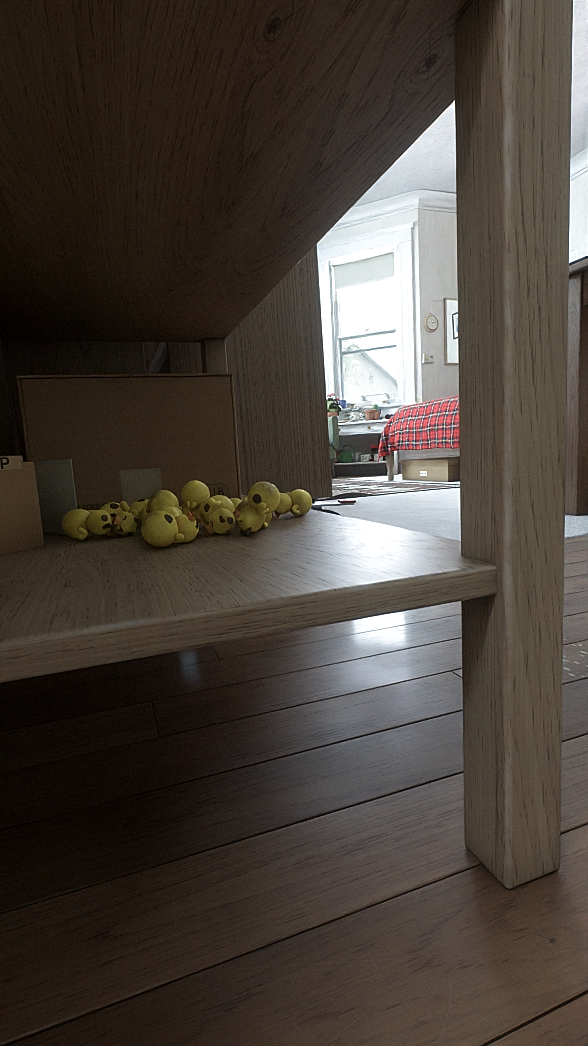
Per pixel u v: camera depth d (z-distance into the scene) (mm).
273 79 311
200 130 355
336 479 4783
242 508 447
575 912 293
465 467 304
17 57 283
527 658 292
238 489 681
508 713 293
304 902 310
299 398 1136
